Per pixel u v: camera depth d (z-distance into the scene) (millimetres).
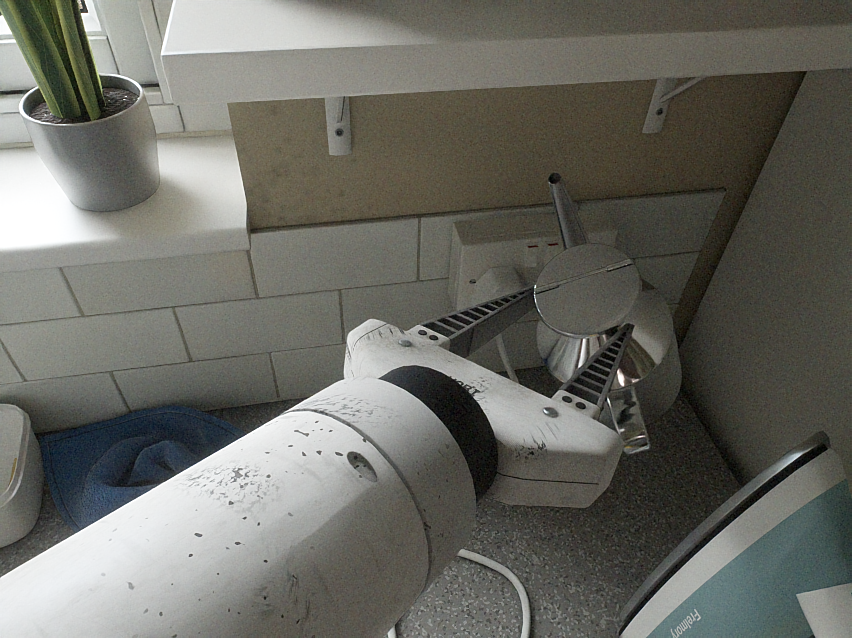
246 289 583
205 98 262
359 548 167
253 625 141
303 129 493
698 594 427
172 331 600
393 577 176
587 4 304
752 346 640
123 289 555
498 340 623
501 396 260
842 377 533
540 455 236
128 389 642
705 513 624
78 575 134
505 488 244
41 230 500
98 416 660
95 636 124
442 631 537
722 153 591
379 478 182
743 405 665
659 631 468
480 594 560
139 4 527
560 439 241
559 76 286
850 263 511
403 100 492
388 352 277
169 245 507
